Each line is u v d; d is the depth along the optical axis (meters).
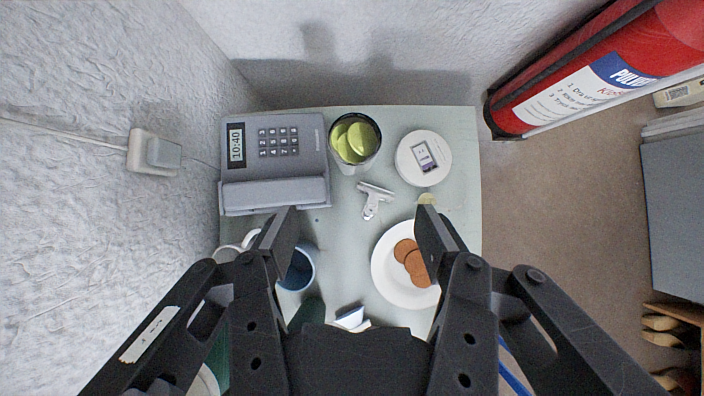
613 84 0.257
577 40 0.274
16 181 0.136
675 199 0.808
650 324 0.856
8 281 0.131
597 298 0.928
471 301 0.051
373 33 0.370
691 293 0.759
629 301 0.905
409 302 0.340
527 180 1.007
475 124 0.358
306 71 0.500
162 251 0.277
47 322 0.151
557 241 0.971
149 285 0.253
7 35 0.127
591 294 0.933
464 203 0.354
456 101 0.629
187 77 0.318
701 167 0.728
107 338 0.197
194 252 0.344
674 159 0.806
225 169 0.332
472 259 0.062
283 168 0.351
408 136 0.337
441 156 0.329
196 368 0.057
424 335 0.350
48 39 0.149
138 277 0.238
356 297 0.368
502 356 0.973
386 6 0.308
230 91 0.451
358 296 0.368
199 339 0.063
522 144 1.019
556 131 0.998
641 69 0.223
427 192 0.363
